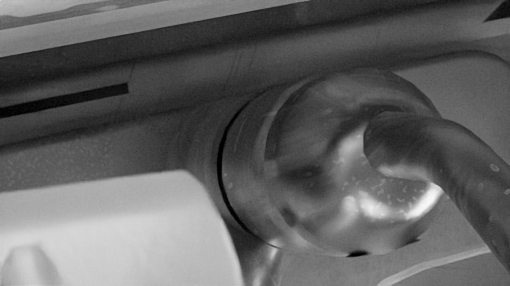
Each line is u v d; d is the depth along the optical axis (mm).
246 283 299
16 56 377
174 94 387
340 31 404
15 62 377
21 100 372
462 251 409
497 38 421
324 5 407
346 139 246
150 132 373
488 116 405
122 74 382
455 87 403
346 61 404
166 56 388
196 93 389
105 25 160
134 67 384
